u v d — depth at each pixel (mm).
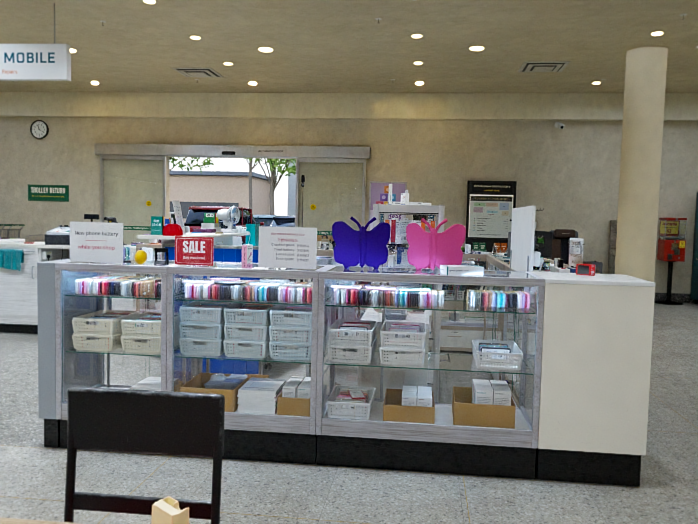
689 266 10751
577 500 2949
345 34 7555
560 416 3111
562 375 3097
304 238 3270
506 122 10926
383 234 3482
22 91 11668
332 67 9212
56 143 11851
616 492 3049
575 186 10870
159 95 11429
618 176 10781
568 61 8558
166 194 11688
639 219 7898
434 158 11101
